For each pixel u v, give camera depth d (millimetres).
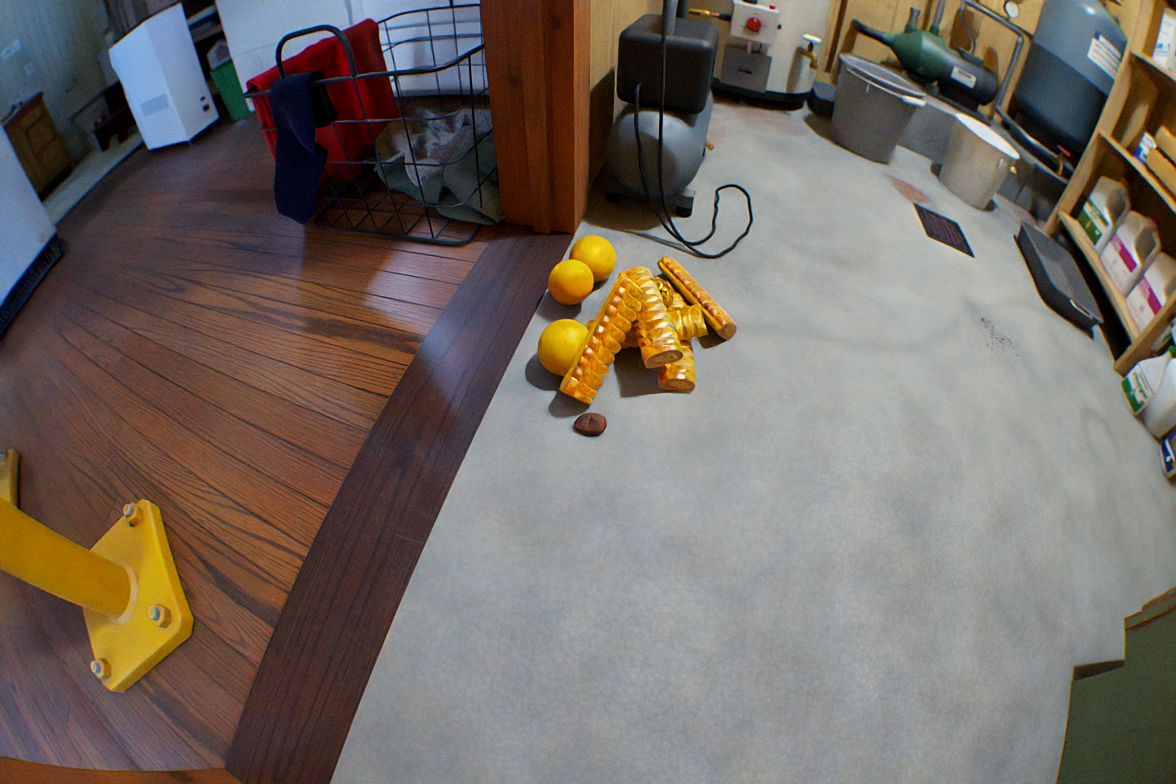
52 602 368
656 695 405
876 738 346
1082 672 304
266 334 683
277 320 701
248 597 444
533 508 524
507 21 505
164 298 763
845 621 433
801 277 748
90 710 291
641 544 499
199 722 339
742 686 404
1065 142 802
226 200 981
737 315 692
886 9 1043
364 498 526
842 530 496
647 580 476
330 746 355
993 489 507
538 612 457
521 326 677
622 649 434
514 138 670
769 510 517
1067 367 646
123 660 335
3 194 572
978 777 276
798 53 1030
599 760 366
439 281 738
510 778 354
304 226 859
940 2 827
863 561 472
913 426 576
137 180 1254
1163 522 391
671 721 388
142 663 344
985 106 1119
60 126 1677
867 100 926
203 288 768
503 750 371
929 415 585
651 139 672
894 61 1199
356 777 339
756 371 631
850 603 444
